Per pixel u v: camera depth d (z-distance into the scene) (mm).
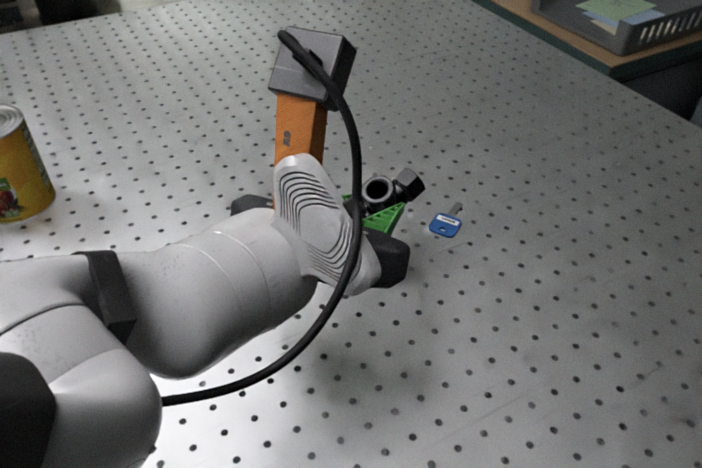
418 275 584
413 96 841
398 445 453
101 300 254
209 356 294
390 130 775
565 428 466
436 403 480
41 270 243
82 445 201
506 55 941
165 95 830
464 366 507
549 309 555
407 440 456
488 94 849
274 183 347
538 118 804
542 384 495
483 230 635
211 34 977
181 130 766
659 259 607
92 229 624
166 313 284
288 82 362
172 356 291
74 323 234
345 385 491
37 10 3047
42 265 245
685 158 741
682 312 556
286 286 343
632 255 611
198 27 996
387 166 717
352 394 485
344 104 323
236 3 1074
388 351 518
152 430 235
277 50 939
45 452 184
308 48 359
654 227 644
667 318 550
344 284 327
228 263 312
